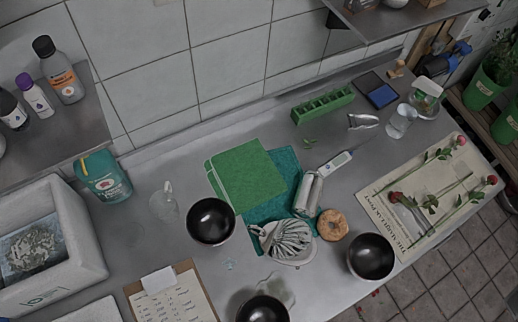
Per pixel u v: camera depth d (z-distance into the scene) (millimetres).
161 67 690
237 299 756
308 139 989
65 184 734
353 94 1028
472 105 1782
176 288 756
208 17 642
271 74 912
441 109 1041
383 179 930
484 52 1756
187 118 886
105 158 702
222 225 823
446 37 1247
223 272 787
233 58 782
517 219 1787
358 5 645
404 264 812
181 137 918
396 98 1069
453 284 1589
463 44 1349
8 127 489
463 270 1626
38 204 727
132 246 804
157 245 810
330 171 920
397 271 802
